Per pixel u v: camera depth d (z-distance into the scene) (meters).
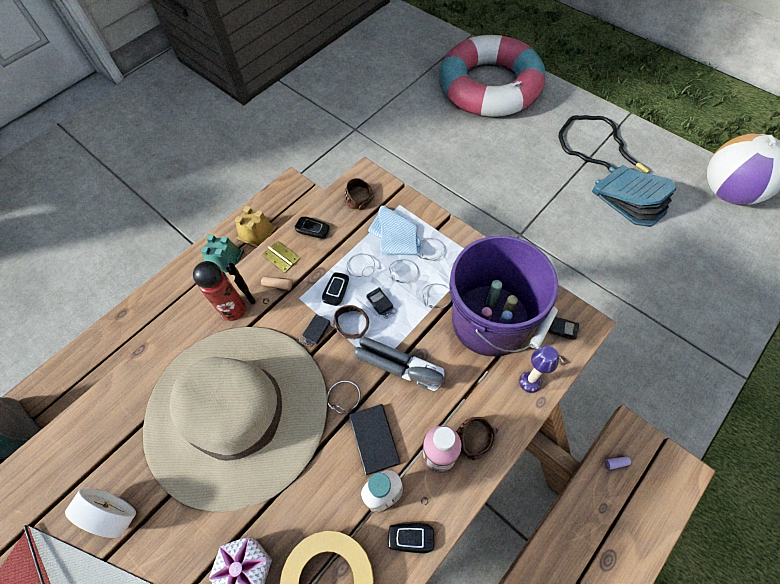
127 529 0.858
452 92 2.299
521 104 2.263
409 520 0.850
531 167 2.184
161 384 0.981
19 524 0.867
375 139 2.298
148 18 2.495
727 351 1.745
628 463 1.147
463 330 0.941
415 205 1.178
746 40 2.278
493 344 0.920
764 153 1.827
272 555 0.831
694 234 1.986
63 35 2.373
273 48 2.376
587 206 2.071
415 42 2.630
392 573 0.812
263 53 2.347
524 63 2.337
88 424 0.949
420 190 2.142
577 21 2.679
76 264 2.016
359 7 2.655
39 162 2.299
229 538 0.845
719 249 1.948
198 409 0.838
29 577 0.825
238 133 2.347
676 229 2.000
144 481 0.895
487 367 0.984
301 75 2.533
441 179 2.168
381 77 2.505
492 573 1.443
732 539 1.465
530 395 0.947
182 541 0.846
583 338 1.000
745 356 1.733
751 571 1.424
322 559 0.825
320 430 0.918
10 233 2.104
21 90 2.372
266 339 1.017
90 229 2.100
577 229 2.016
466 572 1.446
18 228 2.116
